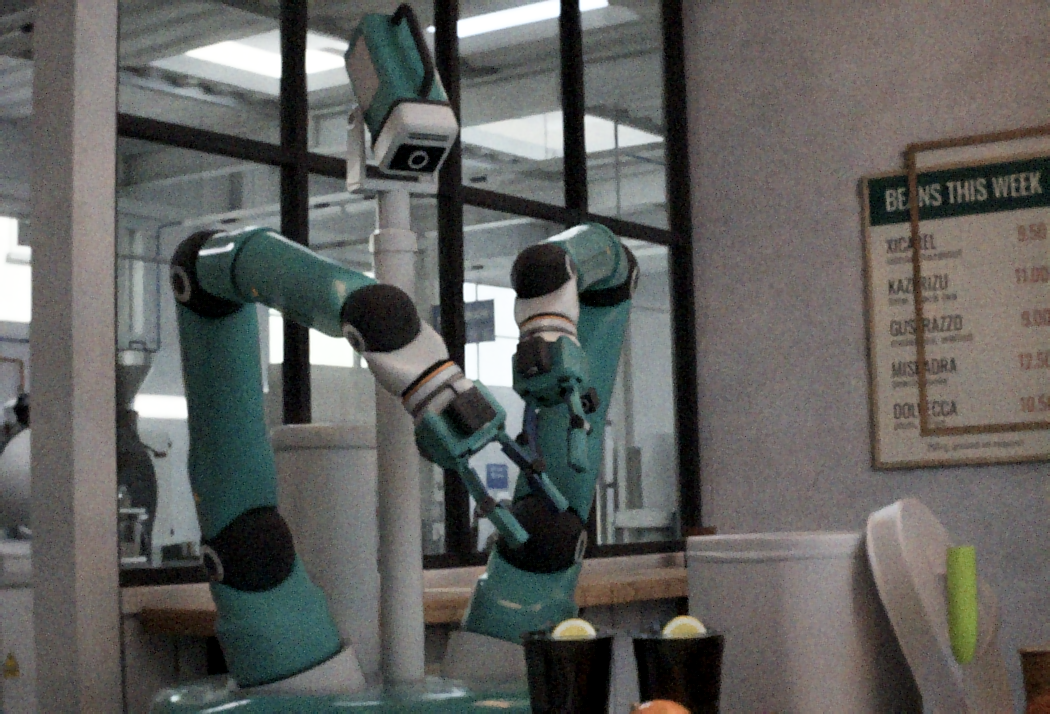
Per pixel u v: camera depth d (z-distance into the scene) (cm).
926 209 395.1
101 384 271.5
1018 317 381.2
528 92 1042.2
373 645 229.9
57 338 268.9
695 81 433.5
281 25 320.9
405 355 167.1
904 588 168.1
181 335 190.1
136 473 1001.1
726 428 423.7
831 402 408.2
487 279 1589.2
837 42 411.6
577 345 189.7
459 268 354.0
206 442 194.0
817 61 414.4
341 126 1124.9
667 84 434.5
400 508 211.1
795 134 417.0
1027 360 379.5
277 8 915.7
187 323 188.4
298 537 226.6
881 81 404.7
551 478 221.1
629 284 221.2
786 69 419.1
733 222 425.5
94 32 274.5
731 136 426.9
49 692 266.4
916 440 393.7
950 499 389.9
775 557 175.0
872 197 402.9
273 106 1137.6
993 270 385.1
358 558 229.5
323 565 227.0
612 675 384.7
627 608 391.5
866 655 172.2
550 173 1395.3
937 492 391.8
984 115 389.6
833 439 407.4
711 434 426.0
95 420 269.9
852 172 407.9
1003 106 387.0
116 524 271.9
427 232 1474.6
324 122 1133.5
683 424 427.1
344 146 1119.2
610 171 1416.6
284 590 201.5
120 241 1219.0
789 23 419.2
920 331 394.2
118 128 281.8
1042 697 173.5
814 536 173.3
